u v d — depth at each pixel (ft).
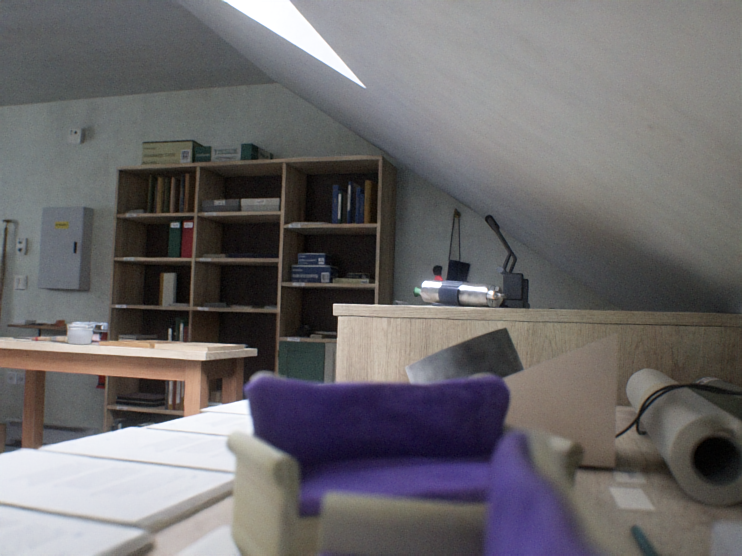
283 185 13.278
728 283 4.105
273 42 7.758
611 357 2.186
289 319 13.581
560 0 1.940
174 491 1.619
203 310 13.741
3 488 1.566
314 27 5.053
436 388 1.506
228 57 13.316
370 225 12.748
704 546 1.410
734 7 1.410
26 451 1.989
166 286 14.739
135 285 15.000
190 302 13.686
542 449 0.779
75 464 1.853
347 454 1.395
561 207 5.626
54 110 16.373
